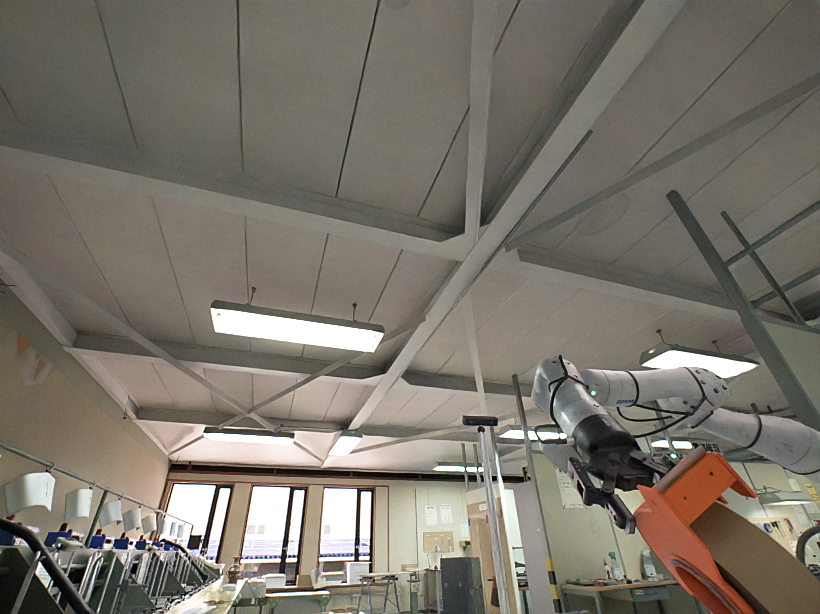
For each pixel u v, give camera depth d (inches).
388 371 155.66
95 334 138.72
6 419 109.98
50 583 70.21
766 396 222.24
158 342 145.10
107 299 120.68
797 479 207.69
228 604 128.75
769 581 11.03
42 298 115.59
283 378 178.75
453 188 87.13
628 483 17.25
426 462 333.77
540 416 241.85
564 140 68.86
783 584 10.92
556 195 89.55
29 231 94.47
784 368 62.55
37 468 128.23
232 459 300.26
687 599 135.92
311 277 113.91
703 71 66.06
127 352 140.54
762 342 66.23
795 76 66.80
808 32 60.74
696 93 69.40
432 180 85.10
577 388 23.91
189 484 297.96
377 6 58.45
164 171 78.82
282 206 81.25
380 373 171.13
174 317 130.89
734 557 11.64
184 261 106.13
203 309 127.11
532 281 118.45
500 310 132.44
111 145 74.98
